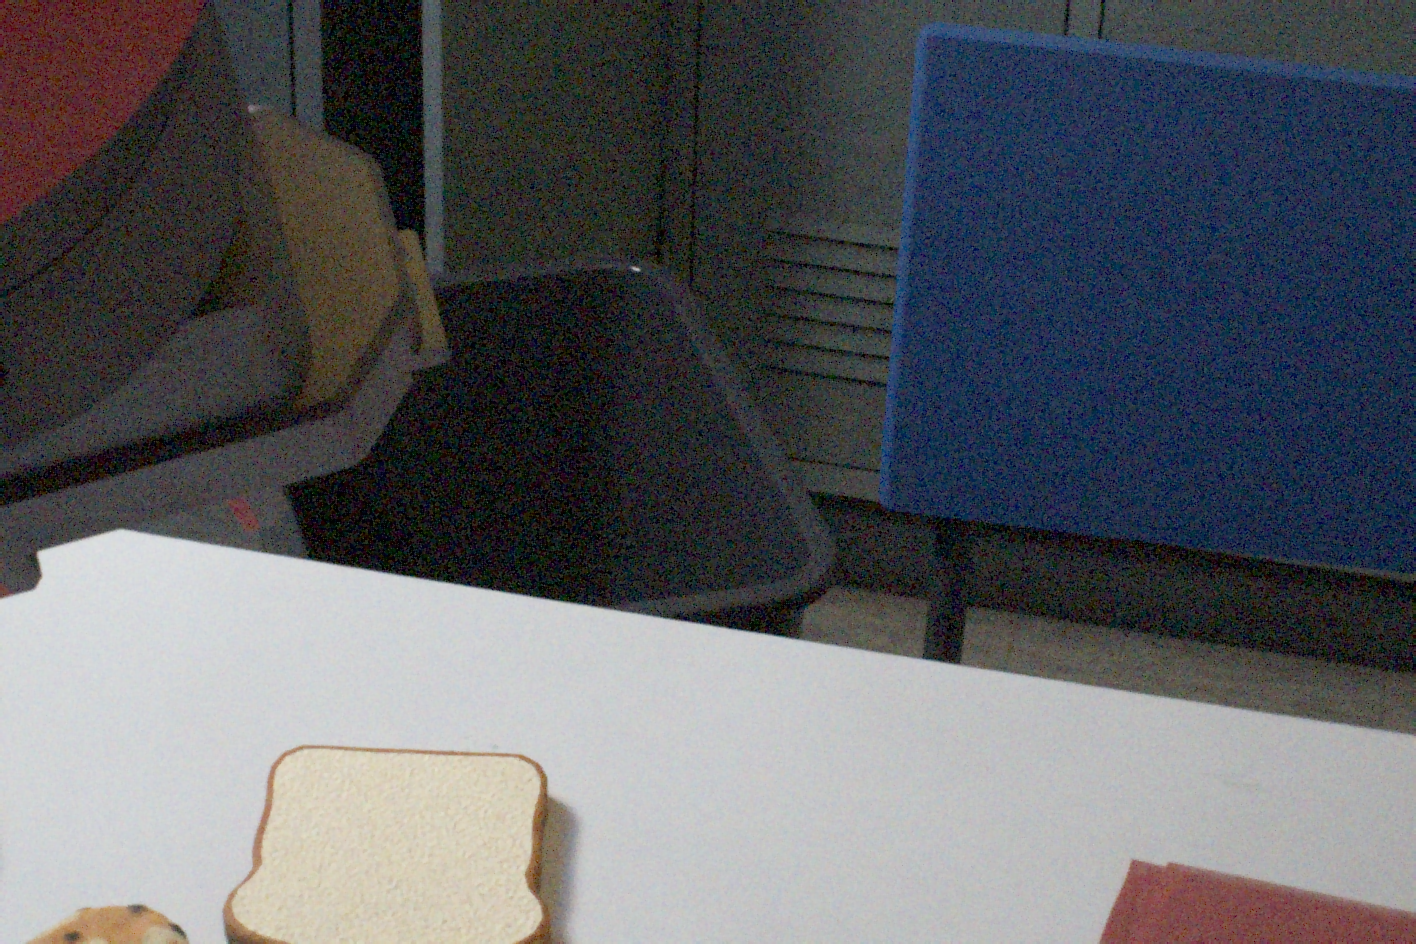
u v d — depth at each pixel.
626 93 2.251
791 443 2.436
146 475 0.458
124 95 0.303
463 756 1.085
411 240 0.486
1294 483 1.473
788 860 1.061
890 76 2.251
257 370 0.441
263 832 1.044
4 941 1.009
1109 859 1.065
